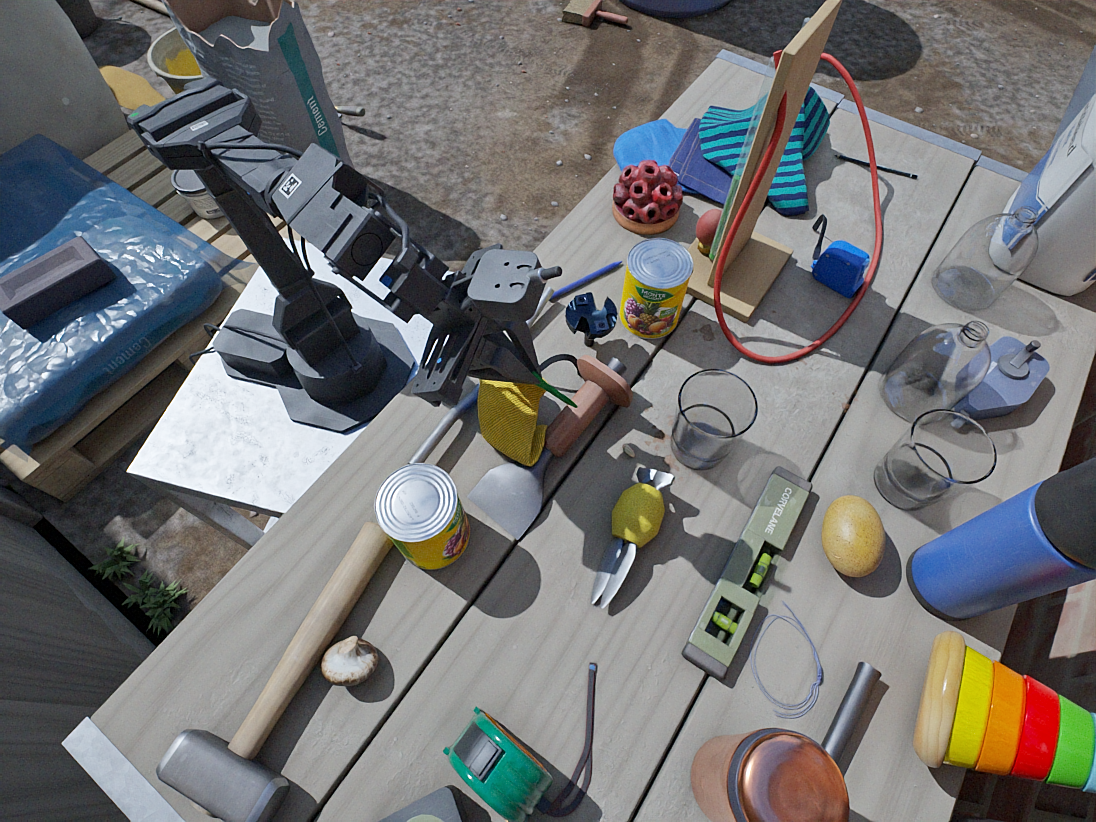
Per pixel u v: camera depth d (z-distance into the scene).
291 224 0.478
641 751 0.557
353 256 0.459
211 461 0.903
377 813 0.534
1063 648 0.692
